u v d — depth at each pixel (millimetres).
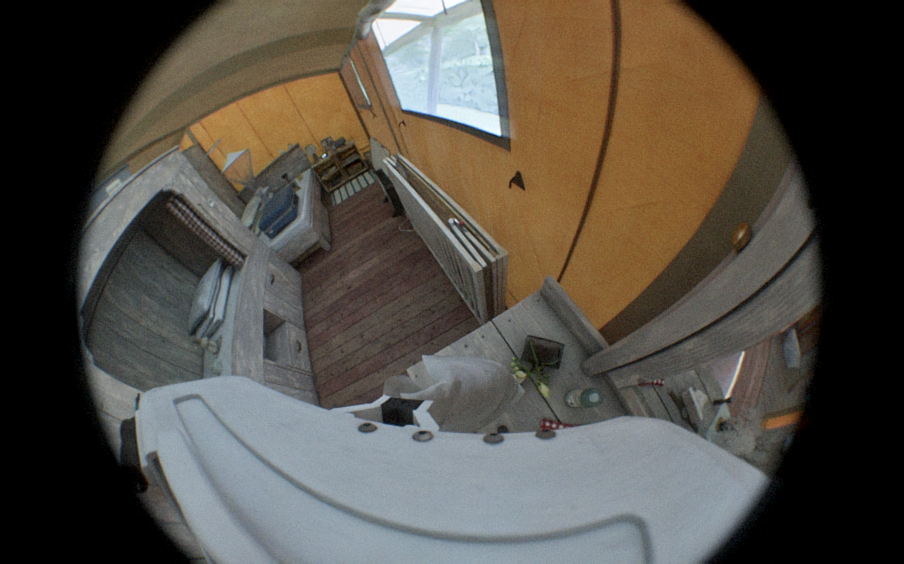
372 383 1431
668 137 139
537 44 193
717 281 91
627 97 154
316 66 1288
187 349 852
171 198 481
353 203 2680
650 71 84
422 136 1044
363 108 1976
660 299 306
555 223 547
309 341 1724
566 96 252
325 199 3033
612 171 283
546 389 447
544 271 754
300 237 1918
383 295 1786
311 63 1088
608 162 279
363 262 2036
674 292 263
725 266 80
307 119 2212
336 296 1903
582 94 220
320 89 1919
